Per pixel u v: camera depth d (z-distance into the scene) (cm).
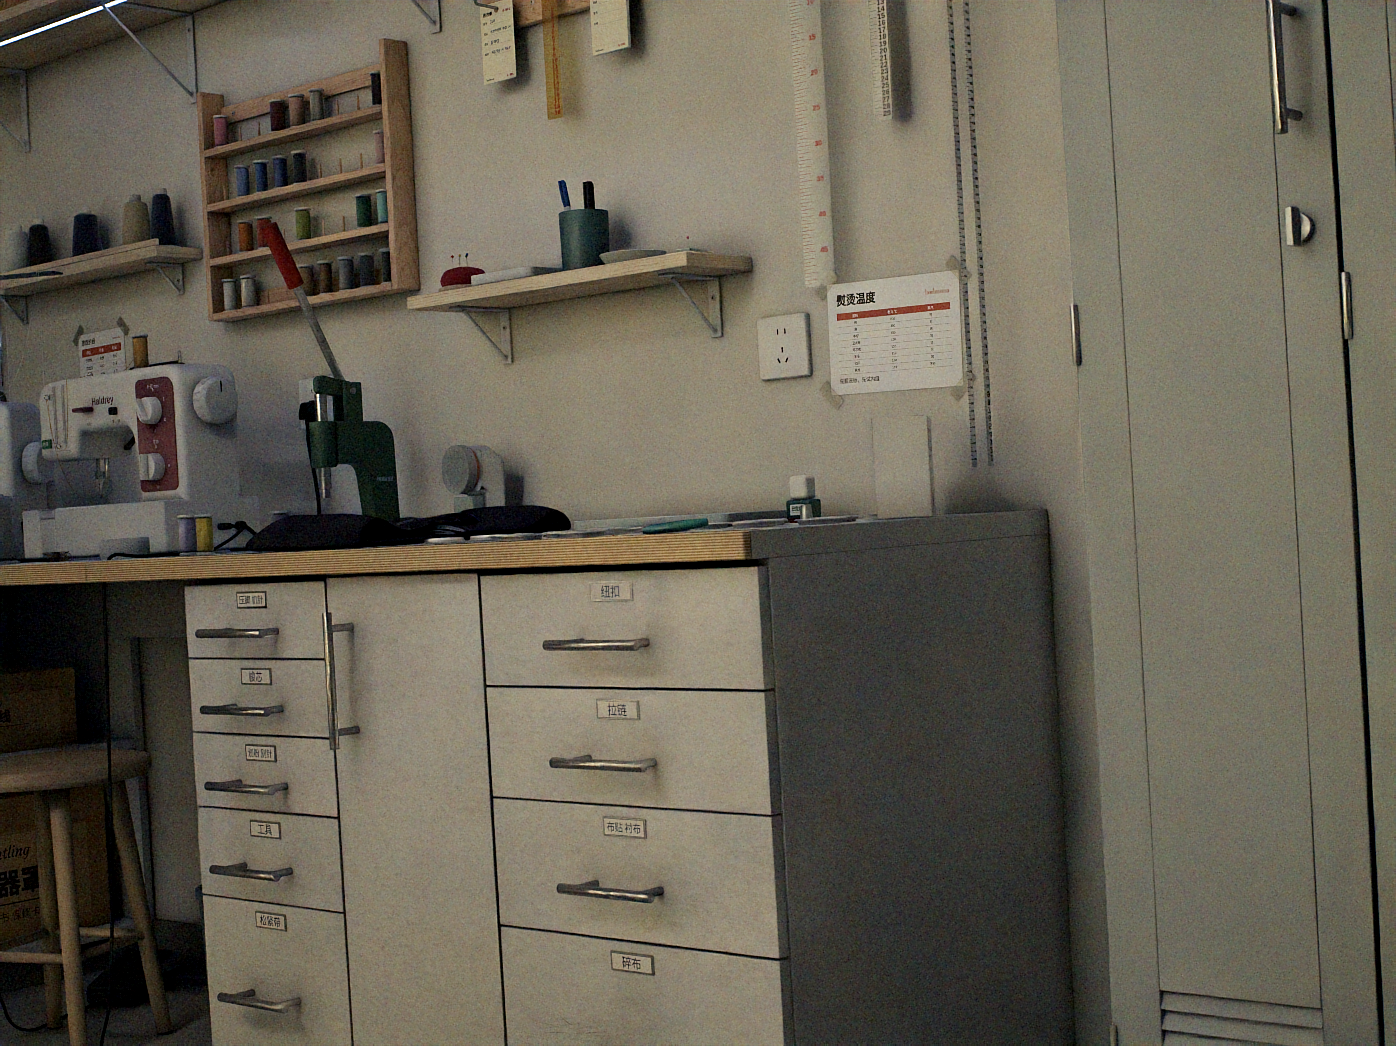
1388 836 185.4
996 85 260.9
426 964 250.6
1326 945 189.7
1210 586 196.0
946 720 239.5
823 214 274.1
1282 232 189.9
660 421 299.8
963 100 264.2
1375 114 183.7
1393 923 185.4
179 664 378.3
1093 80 201.9
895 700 232.0
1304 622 189.9
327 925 262.6
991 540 248.3
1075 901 258.0
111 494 390.4
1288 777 191.5
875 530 230.5
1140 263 199.5
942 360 267.7
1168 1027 200.7
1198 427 196.2
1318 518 188.7
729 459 291.7
